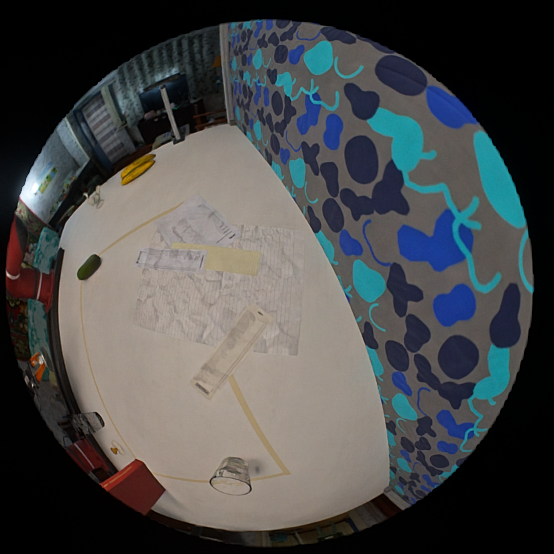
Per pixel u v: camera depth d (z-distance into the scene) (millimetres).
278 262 348
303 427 254
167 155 478
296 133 238
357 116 108
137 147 1803
